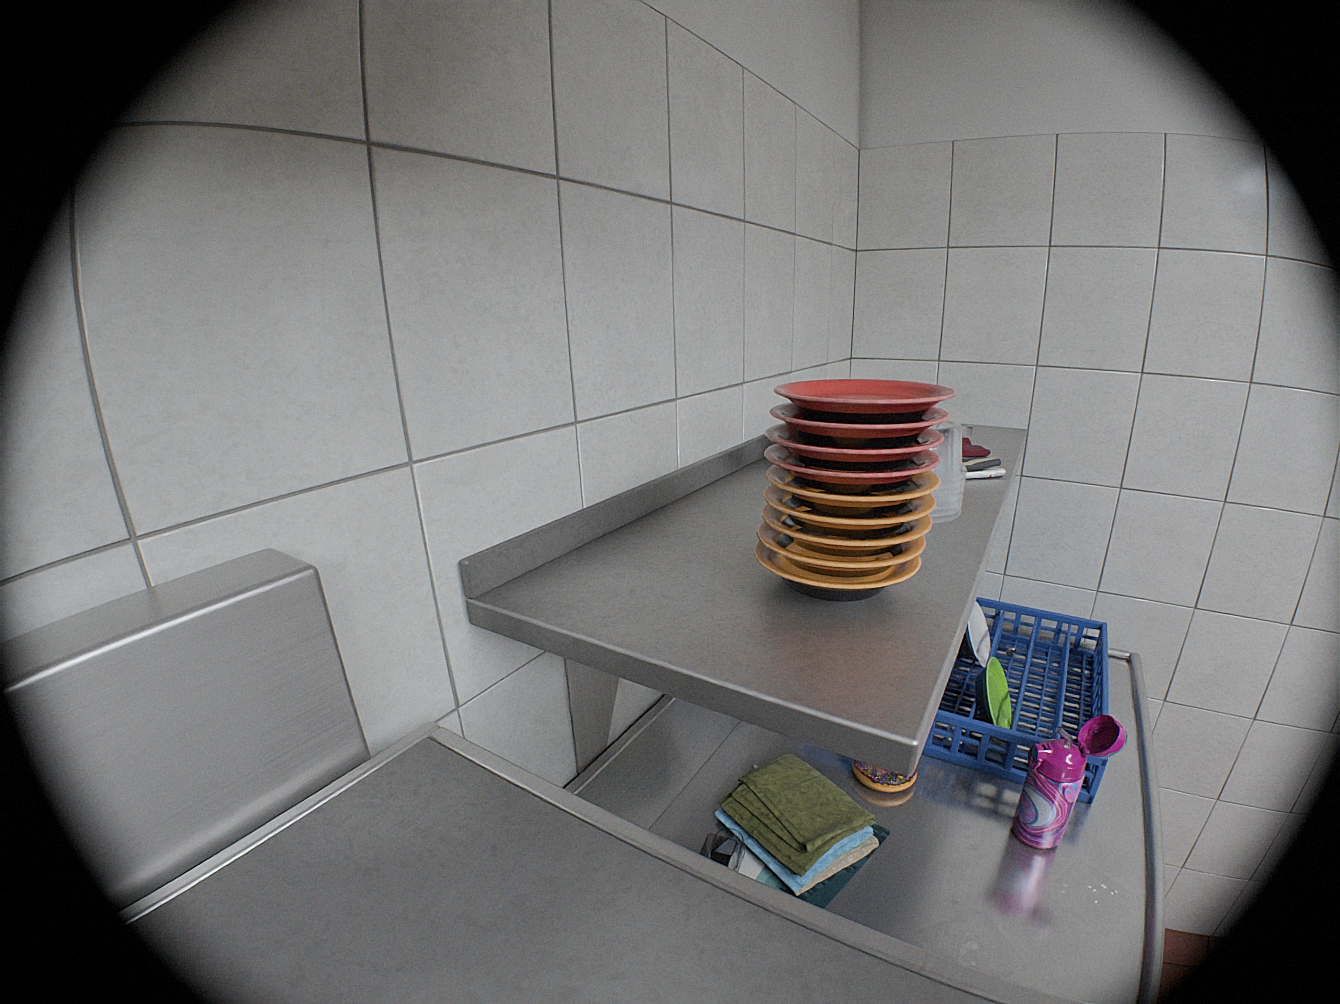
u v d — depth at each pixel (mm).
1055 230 1130
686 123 725
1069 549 1301
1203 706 1229
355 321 425
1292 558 1059
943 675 418
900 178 1251
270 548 385
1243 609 1136
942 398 456
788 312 1079
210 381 350
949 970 250
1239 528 1104
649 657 449
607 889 303
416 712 529
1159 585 1219
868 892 770
